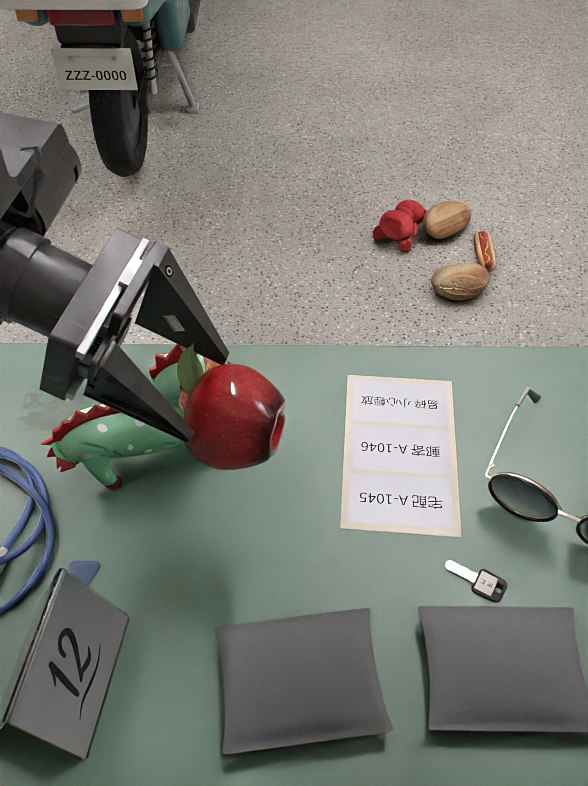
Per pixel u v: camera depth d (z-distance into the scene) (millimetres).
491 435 702
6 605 594
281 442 698
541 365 755
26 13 1775
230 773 524
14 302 472
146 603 601
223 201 2284
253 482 671
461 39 2903
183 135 2504
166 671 568
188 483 671
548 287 2044
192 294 528
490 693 531
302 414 718
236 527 643
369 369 753
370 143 2471
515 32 2935
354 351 768
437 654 553
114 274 483
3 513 653
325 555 627
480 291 1980
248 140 2485
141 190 2319
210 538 637
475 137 2490
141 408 512
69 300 472
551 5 3076
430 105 2612
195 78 2731
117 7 1527
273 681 534
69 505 657
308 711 525
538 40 2895
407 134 2502
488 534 638
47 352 461
